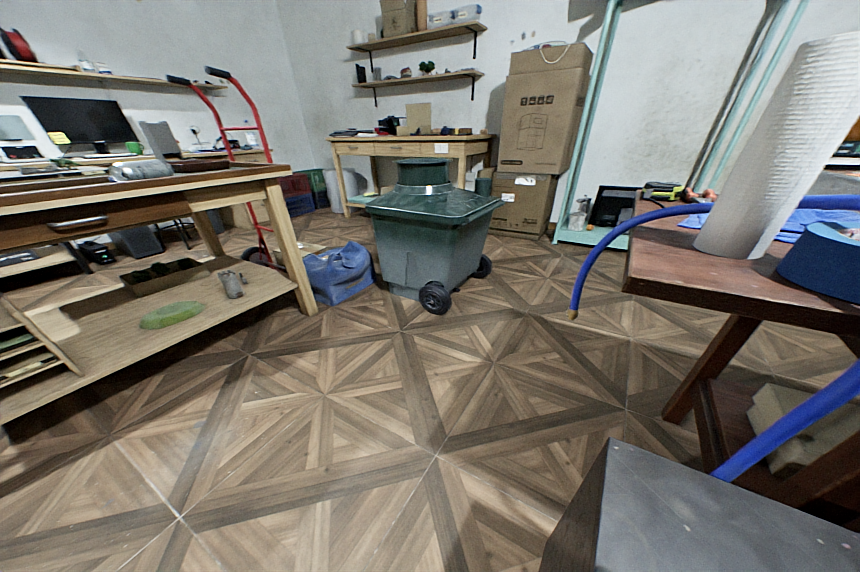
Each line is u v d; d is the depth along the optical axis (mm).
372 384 1130
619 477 357
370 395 1083
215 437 945
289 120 3518
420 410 1020
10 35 1792
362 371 1192
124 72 2331
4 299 827
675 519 318
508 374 1161
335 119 3418
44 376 909
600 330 1400
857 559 286
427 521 730
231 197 1093
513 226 2555
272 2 3031
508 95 2086
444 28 2256
